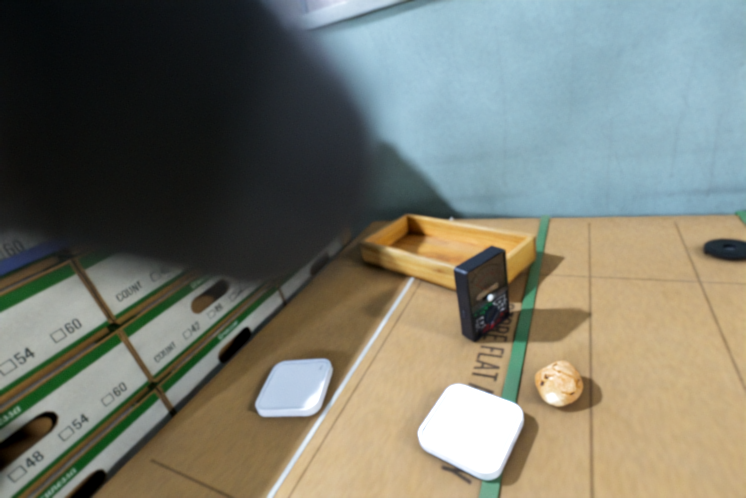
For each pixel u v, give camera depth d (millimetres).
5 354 429
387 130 955
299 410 477
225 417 511
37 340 454
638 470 346
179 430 508
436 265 654
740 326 462
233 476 429
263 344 639
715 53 644
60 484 478
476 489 361
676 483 330
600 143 778
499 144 861
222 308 694
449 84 841
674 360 439
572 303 563
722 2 612
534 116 803
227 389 559
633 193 799
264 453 447
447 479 375
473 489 361
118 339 534
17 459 440
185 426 512
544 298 588
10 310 431
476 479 369
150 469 462
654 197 786
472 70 808
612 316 522
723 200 741
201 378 658
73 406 488
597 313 534
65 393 480
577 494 339
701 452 348
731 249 587
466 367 499
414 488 374
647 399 404
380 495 375
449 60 817
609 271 612
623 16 668
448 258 738
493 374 479
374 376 520
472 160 905
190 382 639
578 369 457
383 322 621
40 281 455
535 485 353
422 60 839
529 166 858
